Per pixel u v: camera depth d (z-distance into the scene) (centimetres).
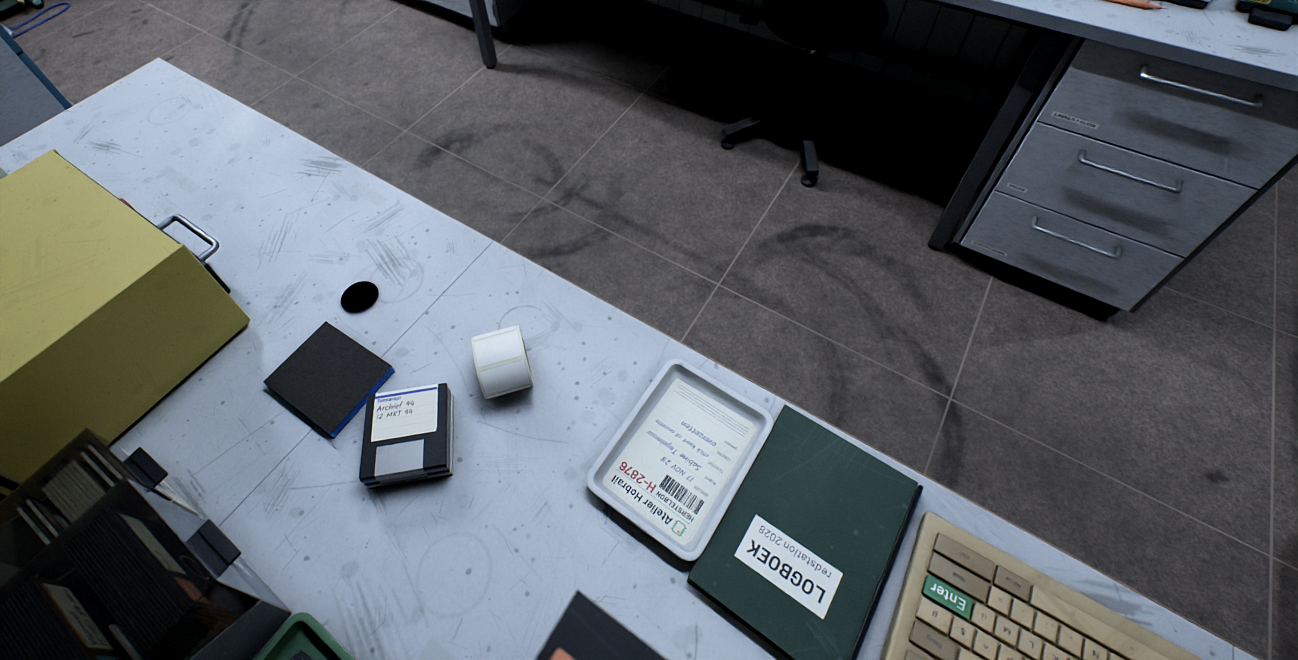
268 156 104.9
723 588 59.9
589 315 82.0
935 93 209.9
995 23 186.1
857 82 223.7
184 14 278.8
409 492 68.7
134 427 75.2
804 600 59.0
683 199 193.7
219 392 77.6
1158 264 139.7
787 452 67.8
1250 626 117.9
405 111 227.8
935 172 195.5
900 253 176.6
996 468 138.4
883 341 159.4
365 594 62.6
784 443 68.5
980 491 135.5
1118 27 114.1
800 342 160.4
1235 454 137.7
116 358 69.7
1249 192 120.5
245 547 66.0
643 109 221.8
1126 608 58.6
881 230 182.1
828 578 60.0
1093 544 128.0
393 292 85.9
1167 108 119.1
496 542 65.0
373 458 67.7
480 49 236.1
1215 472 135.5
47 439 66.9
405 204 96.3
